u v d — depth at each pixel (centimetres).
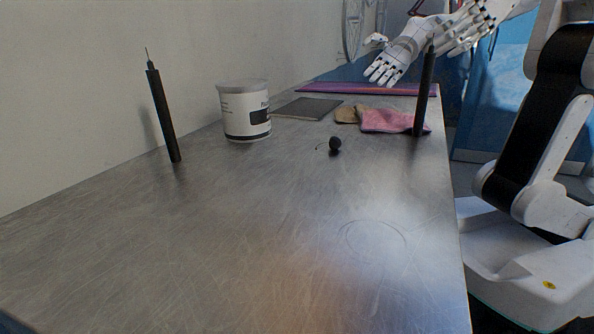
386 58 68.8
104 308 23.5
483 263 98.3
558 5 71.4
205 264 27.5
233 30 76.1
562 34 72.7
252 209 35.8
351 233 30.8
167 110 46.1
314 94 98.3
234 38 77.0
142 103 54.3
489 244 106.6
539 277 82.6
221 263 27.6
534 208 82.5
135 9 50.2
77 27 42.3
